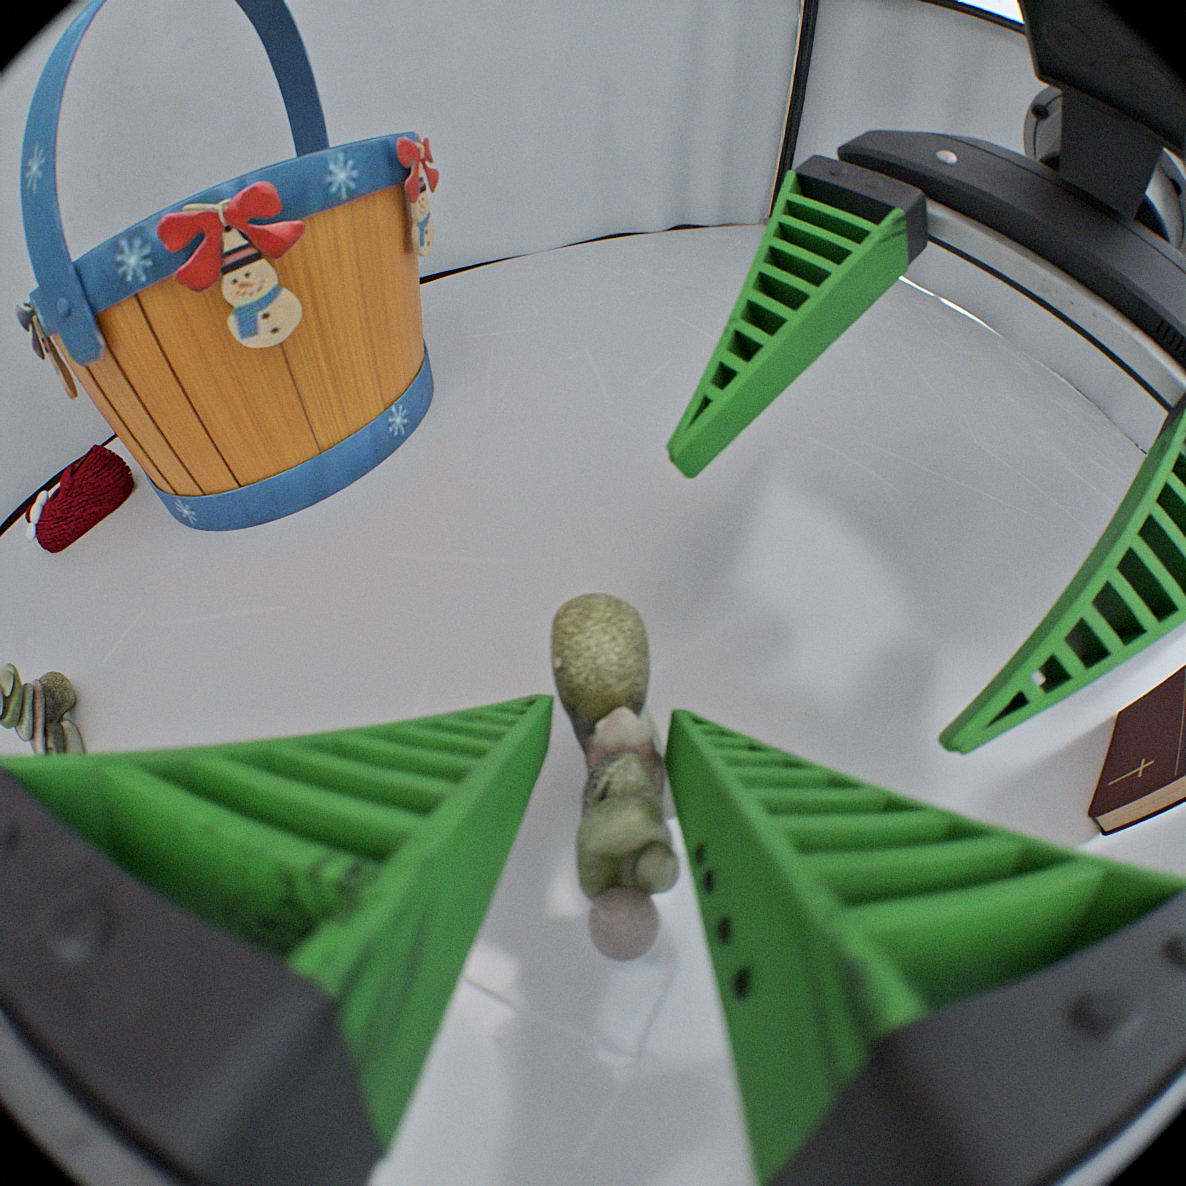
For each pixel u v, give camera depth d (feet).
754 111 1.827
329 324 0.643
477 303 1.418
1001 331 1.902
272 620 0.704
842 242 0.294
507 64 1.050
